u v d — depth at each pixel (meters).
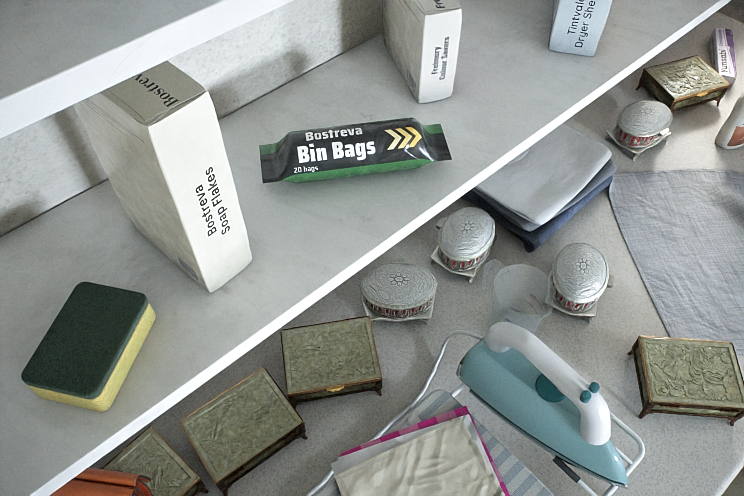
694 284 1.104
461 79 0.755
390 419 0.958
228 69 0.682
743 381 0.932
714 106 1.389
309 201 0.639
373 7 0.777
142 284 0.578
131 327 0.515
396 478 0.819
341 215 0.628
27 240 0.609
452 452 0.840
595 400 0.763
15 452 0.485
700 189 1.239
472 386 0.887
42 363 0.495
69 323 0.517
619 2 0.854
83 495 0.761
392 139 0.623
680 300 1.084
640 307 1.077
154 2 0.323
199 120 0.443
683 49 1.513
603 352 1.026
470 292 1.096
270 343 1.035
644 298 1.088
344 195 0.644
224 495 0.886
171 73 0.447
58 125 0.585
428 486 0.813
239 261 0.575
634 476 0.906
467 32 0.813
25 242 0.607
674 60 1.487
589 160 1.164
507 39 0.804
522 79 0.756
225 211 0.519
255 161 0.673
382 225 0.620
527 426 0.848
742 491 1.766
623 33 0.811
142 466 0.859
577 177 1.146
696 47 1.517
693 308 1.074
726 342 0.971
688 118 1.365
